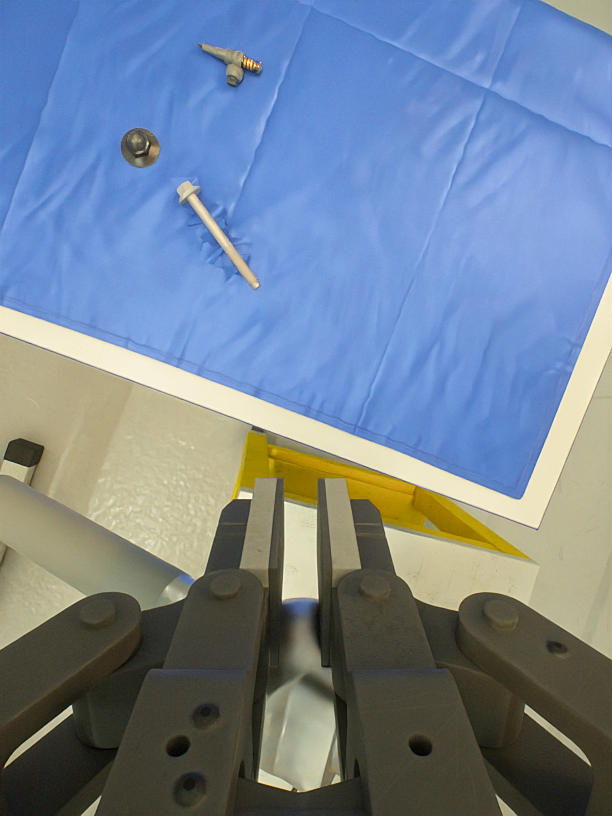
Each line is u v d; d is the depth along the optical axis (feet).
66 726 0.275
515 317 1.457
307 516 1.887
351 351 1.422
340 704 0.288
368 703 0.196
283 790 0.189
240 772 0.207
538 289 1.456
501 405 1.473
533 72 1.406
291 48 1.344
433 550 1.940
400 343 1.433
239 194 1.361
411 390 1.445
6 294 1.330
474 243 1.429
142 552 0.443
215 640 0.246
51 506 0.481
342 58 1.358
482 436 1.474
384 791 0.166
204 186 1.351
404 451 1.457
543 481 1.506
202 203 1.351
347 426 1.435
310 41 1.347
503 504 1.501
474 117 1.399
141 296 1.360
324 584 0.306
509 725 0.259
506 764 0.257
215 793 0.165
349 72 1.362
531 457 1.493
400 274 1.418
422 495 3.017
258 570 0.303
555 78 1.413
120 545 0.445
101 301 1.352
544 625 0.257
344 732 0.273
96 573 0.428
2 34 1.279
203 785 0.166
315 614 0.362
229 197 1.357
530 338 1.466
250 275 1.354
